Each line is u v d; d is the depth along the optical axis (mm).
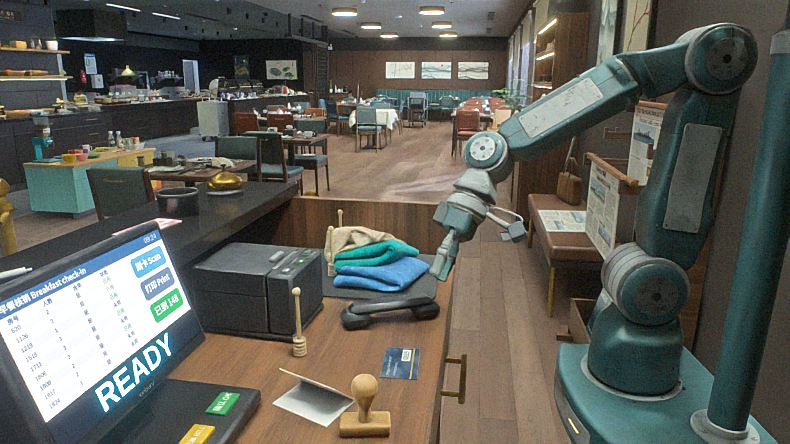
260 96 13762
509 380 2313
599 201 2206
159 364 577
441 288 1039
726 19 1778
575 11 4778
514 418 2048
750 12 1613
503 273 3613
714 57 696
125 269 566
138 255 591
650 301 782
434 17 12234
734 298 673
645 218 795
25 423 419
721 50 692
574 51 4188
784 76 588
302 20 12431
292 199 1263
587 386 841
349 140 11604
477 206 769
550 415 2065
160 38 16730
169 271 636
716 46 692
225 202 1079
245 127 7568
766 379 1436
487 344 2633
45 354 447
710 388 831
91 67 13813
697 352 1899
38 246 785
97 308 515
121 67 15014
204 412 605
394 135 12725
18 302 435
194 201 972
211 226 901
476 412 2086
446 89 17970
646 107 2141
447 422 2024
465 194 776
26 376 425
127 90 11983
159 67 16839
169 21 13018
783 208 615
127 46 15220
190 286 1039
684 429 732
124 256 570
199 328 663
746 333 663
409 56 17931
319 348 802
